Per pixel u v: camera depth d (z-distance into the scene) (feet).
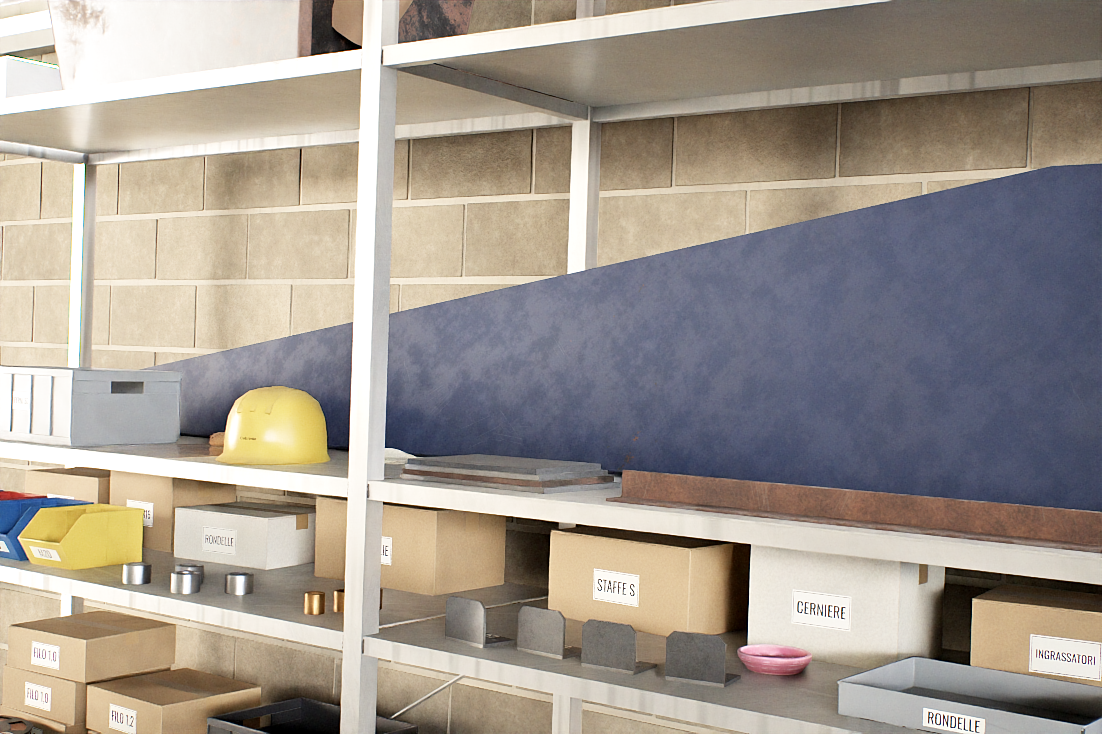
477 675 8.127
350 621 8.699
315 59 8.953
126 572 10.233
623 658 7.853
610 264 10.204
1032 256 8.444
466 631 8.499
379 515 8.734
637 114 10.130
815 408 8.998
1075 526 6.480
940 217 8.843
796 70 8.843
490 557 10.660
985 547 6.407
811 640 8.367
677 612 8.889
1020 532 6.631
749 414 9.255
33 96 10.706
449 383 10.783
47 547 10.801
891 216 9.036
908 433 8.604
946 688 7.625
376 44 8.629
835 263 9.177
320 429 9.954
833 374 8.986
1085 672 7.588
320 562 10.840
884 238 9.024
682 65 8.808
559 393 10.170
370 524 8.674
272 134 12.193
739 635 9.069
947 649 8.840
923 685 7.705
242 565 11.240
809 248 9.314
